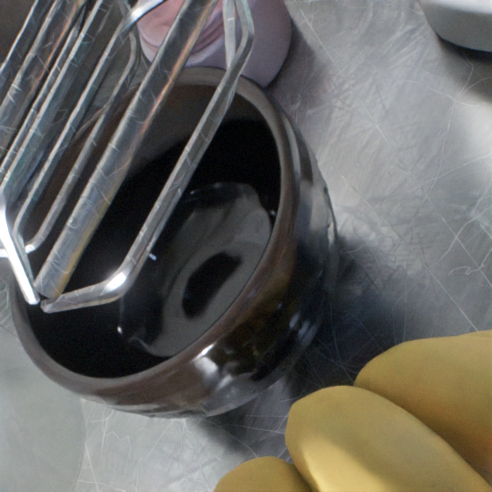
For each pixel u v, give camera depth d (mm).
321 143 318
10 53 163
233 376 245
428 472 169
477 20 271
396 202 293
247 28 149
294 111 329
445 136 290
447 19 280
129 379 240
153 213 150
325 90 324
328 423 190
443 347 202
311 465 192
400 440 177
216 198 309
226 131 283
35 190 169
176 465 313
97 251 311
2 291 396
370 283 290
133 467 324
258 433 297
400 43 311
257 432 298
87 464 337
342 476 180
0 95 164
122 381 242
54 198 290
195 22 158
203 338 229
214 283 309
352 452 179
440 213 282
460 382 192
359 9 325
